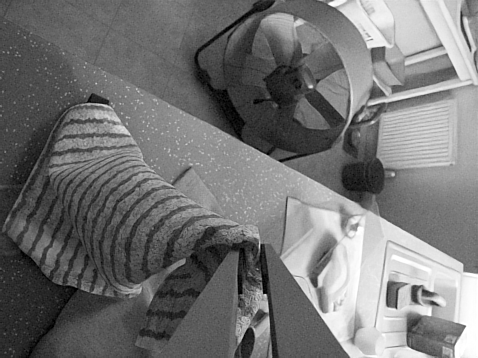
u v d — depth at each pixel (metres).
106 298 0.338
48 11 1.077
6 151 0.290
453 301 1.317
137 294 0.321
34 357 0.285
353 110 1.161
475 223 1.818
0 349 0.280
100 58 1.204
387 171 2.342
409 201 2.197
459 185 1.959
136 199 0.185
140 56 1.320
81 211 0.221
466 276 1.399
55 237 0.308
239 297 0.141
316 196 0.623
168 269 0.388
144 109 0.393
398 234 0.888
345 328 0.680
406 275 0.927
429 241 1.999
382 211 2.339
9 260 0.288
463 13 1.818
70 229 0.323
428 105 2.216
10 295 0.287
